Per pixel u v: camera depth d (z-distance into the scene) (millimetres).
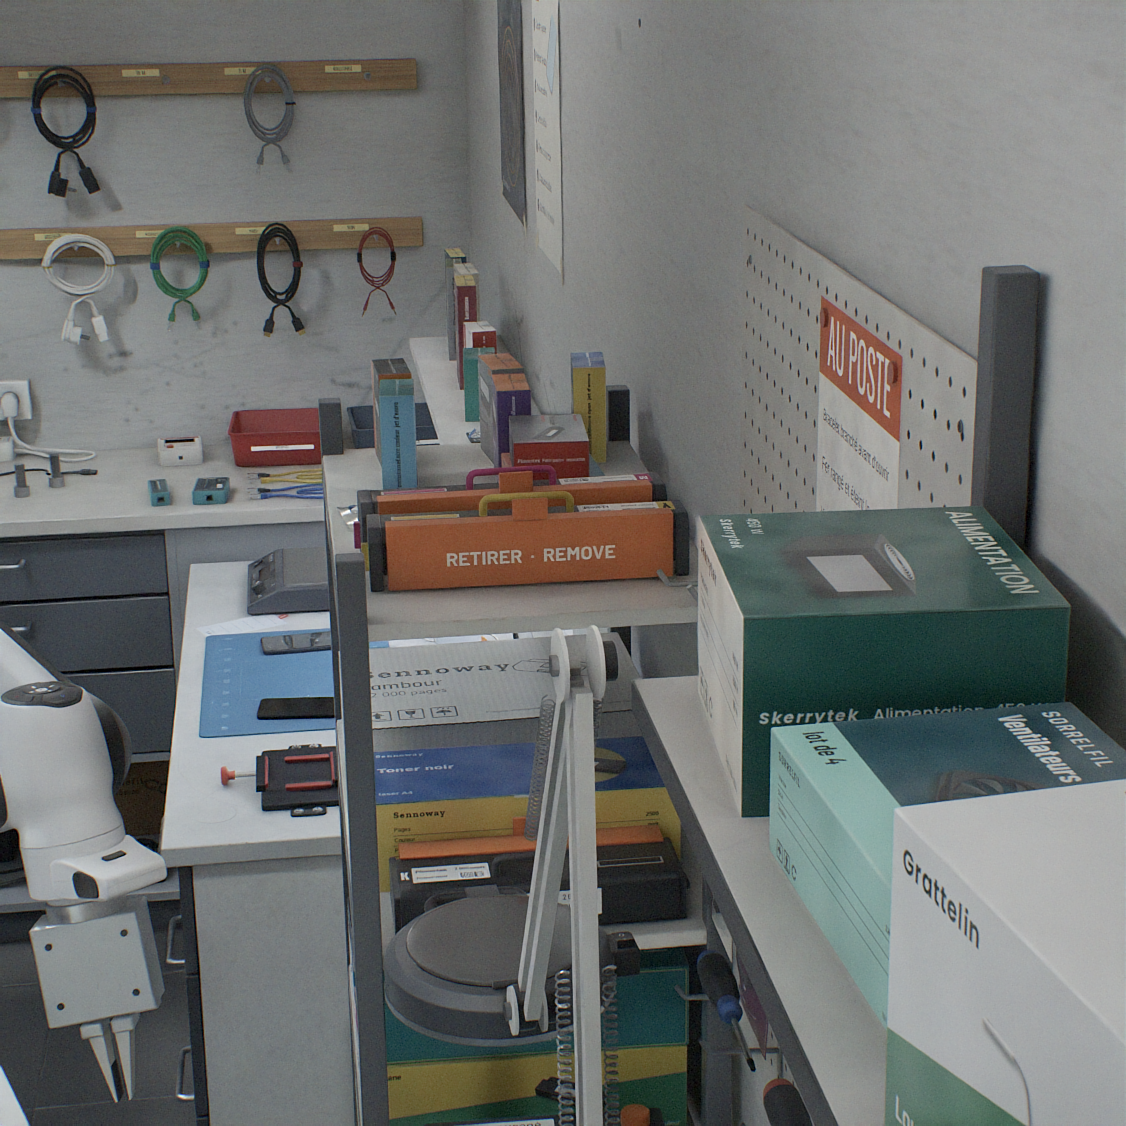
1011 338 1106
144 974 1845
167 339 4470
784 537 1072
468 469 2318
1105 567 1048
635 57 2320
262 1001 2996
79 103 4305
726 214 1891
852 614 963
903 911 694
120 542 4077
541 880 1313
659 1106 2223
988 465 1126
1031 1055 611
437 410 3397
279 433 4334
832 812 857
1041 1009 601
